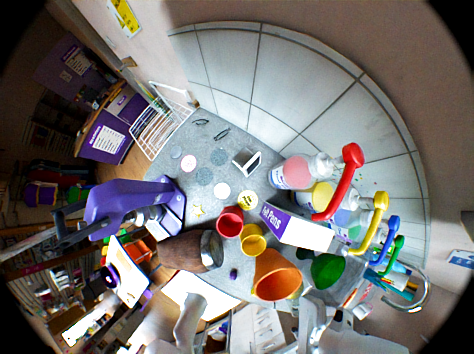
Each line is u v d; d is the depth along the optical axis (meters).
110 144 0.917
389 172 0.067
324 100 0.096
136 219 0.178
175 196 0.294
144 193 0.168
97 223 0.068
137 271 0.473
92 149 0.655
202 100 0.312
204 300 0.297
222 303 0.303
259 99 0.180
